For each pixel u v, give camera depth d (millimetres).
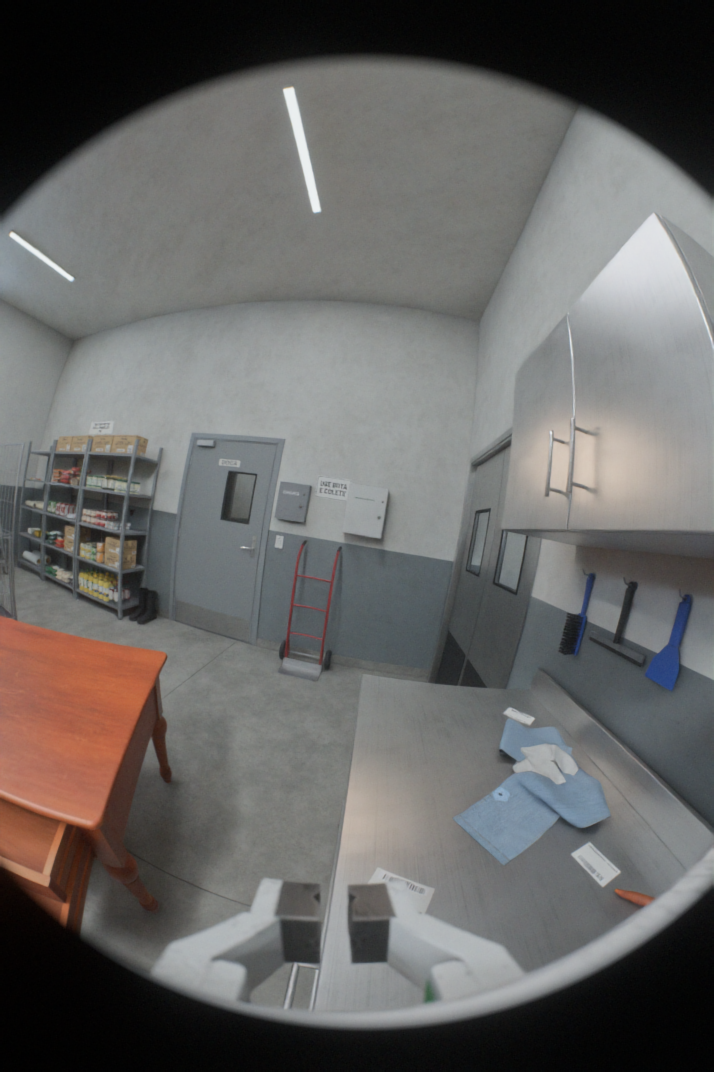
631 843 245
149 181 833
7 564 2558
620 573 699
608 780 453
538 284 1244
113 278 1893
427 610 2843
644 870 169
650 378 313
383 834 371
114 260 1617
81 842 262
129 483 2480
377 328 2750
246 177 1067
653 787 318
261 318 2803
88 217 909
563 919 146
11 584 1356
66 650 767
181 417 2894
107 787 367
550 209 880
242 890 576
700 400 218
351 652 2896
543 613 1107
